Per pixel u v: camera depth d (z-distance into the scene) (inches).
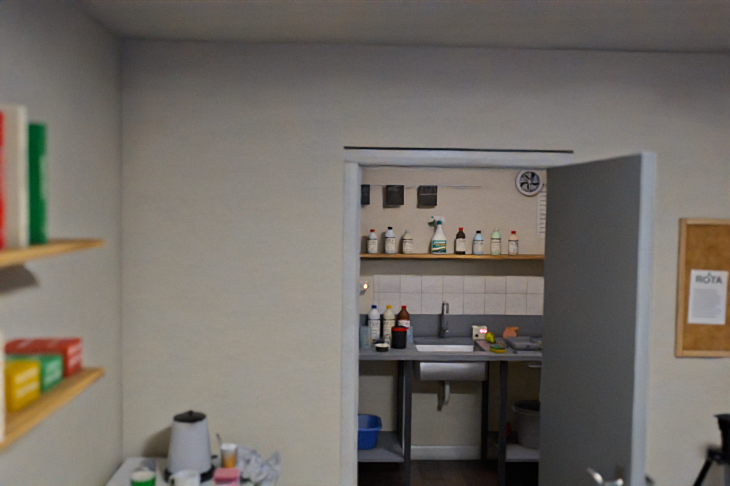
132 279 103.56
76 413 85.69
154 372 104.34
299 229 104.17
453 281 192.71
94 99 90.72
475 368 173.41
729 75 105.59
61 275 80.45
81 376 63.07
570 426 94.77
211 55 102.46
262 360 104.88
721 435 94.70
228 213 103.65
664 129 105.60
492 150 107.49
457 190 191.77
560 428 98.53
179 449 93.82
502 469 172.15
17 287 69.31
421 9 84.29
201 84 102.61
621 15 85.69
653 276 106.60
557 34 95.45
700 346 106.80
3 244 48.46
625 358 78.48
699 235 105.98
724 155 106.14
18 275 69.50
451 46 103.43
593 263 87.63
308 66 103.09
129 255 103.38
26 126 54.30
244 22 91.44
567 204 96.74
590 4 81.27
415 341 187.33
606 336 83.57
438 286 192.61
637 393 76.17
